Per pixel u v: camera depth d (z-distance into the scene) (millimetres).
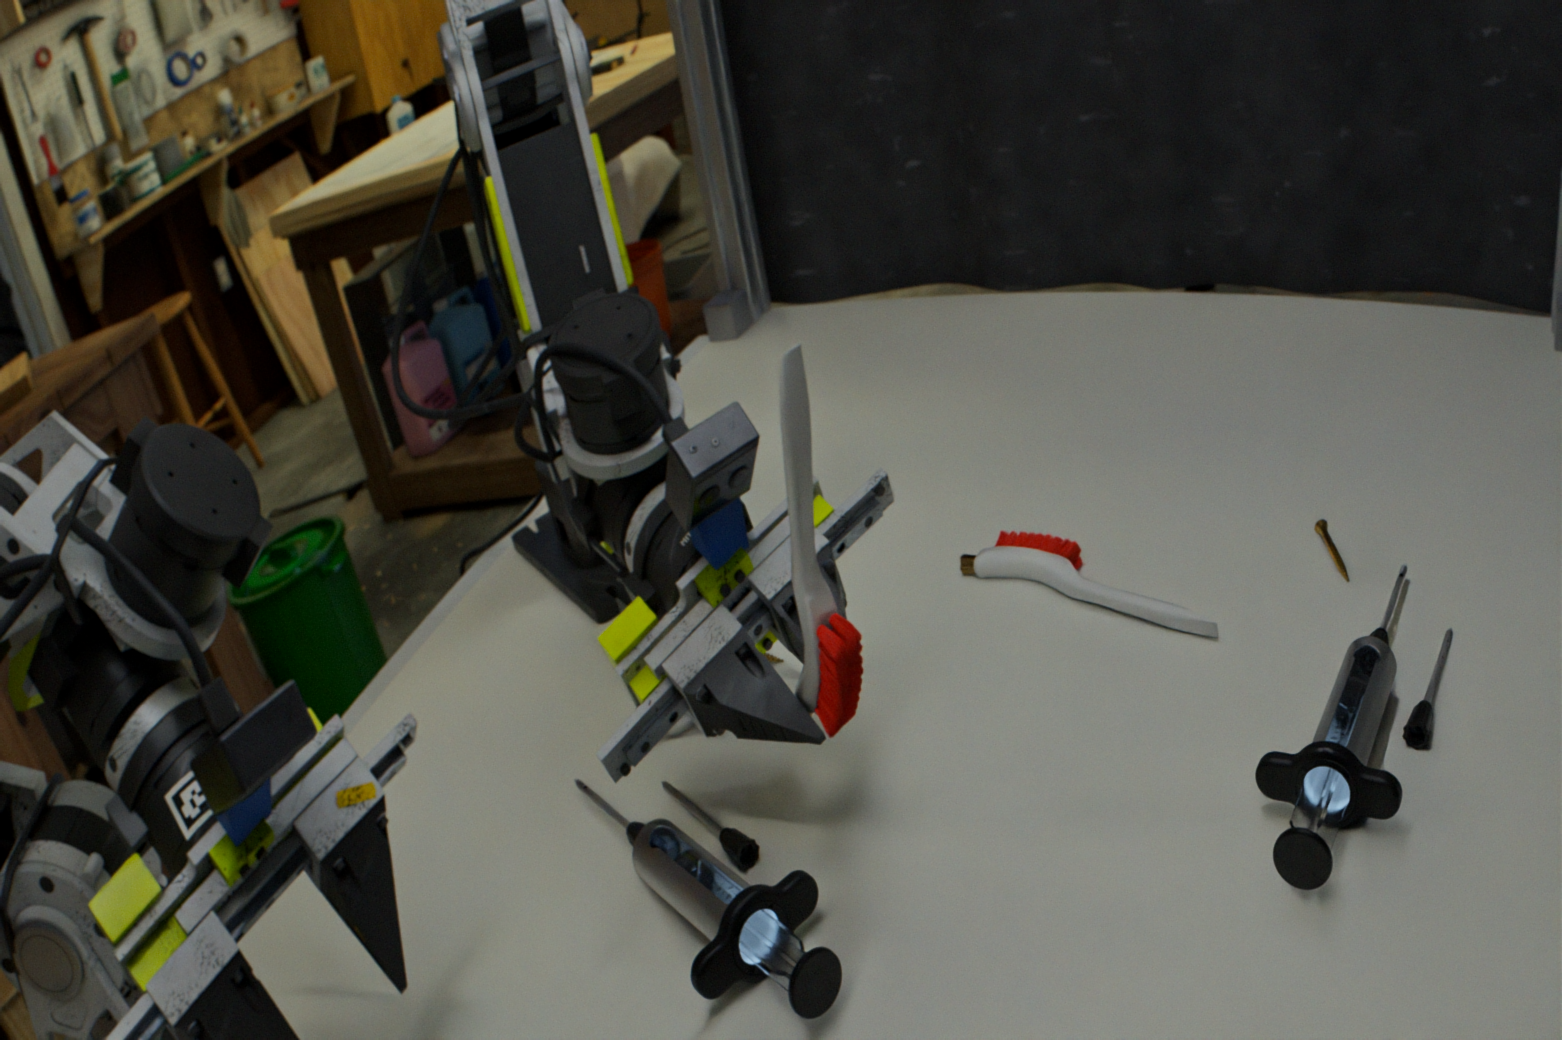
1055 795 705
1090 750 729
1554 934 635
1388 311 1141
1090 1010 608
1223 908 648
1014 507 912
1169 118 1078
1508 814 690
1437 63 1027
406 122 3574
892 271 1220
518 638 846
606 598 850
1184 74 1054
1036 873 667
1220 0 1011
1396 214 1123
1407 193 1109
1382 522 884
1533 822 686
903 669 786
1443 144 1076
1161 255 1164
